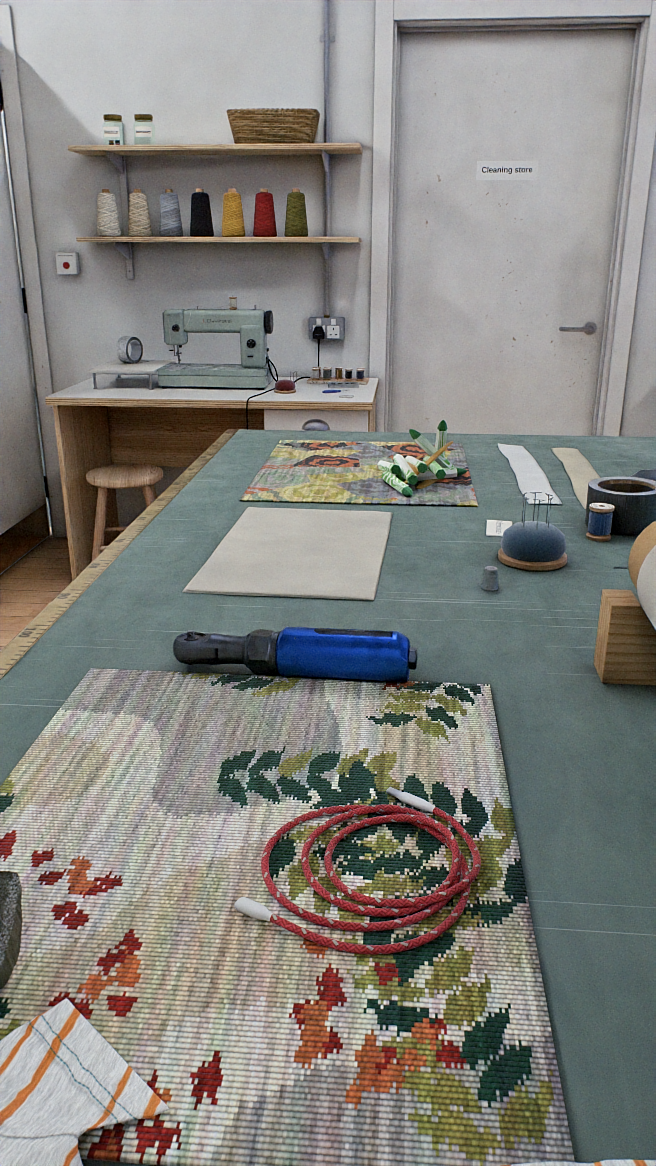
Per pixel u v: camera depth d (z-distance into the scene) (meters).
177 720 0.713
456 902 0.515
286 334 3.693
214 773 0.641
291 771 0.644
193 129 3.445
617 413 3.678
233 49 3.335
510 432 3.854
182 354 3.760
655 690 0.769
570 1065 0.416
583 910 0.513
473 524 1.230
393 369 3.801
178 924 0.498
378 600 0.964
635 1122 0.389
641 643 0.764
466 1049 0.421
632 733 0.700
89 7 3.326
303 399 3.176
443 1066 0.412
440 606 0.948
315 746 0.676
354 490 1.391
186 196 3.534
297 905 0.513
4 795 0.615
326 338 3.642
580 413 3.800
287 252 3.577
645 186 3.367
